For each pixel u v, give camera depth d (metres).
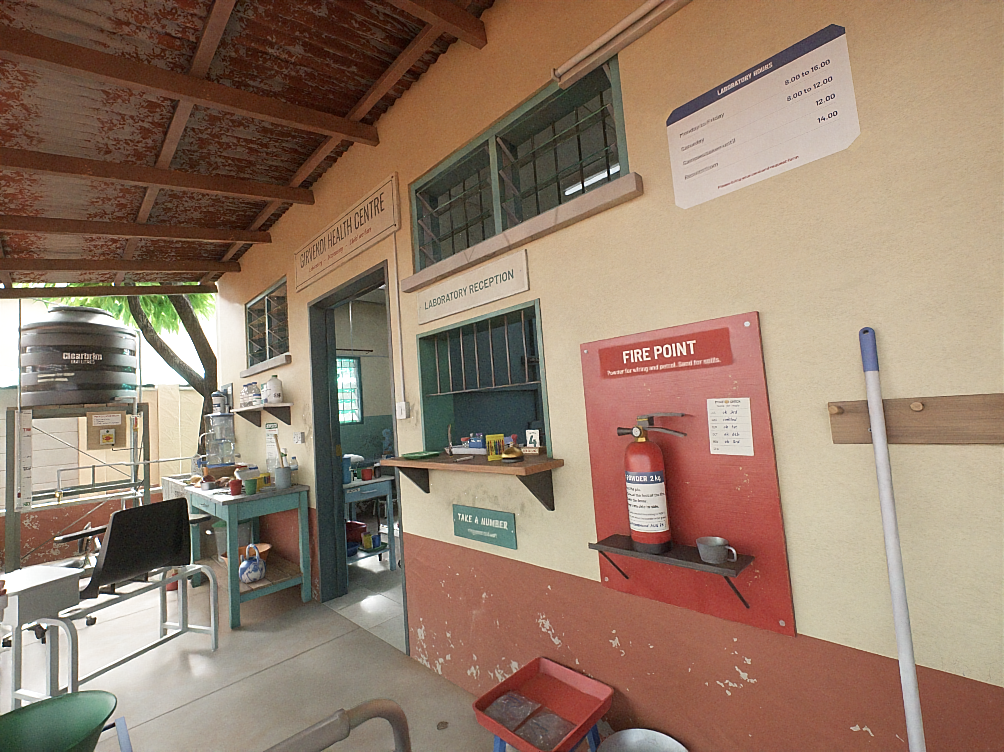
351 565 3.684
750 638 1.134
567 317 1.540
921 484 0.910
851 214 0.990
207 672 2.221
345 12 1.716
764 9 1.111
